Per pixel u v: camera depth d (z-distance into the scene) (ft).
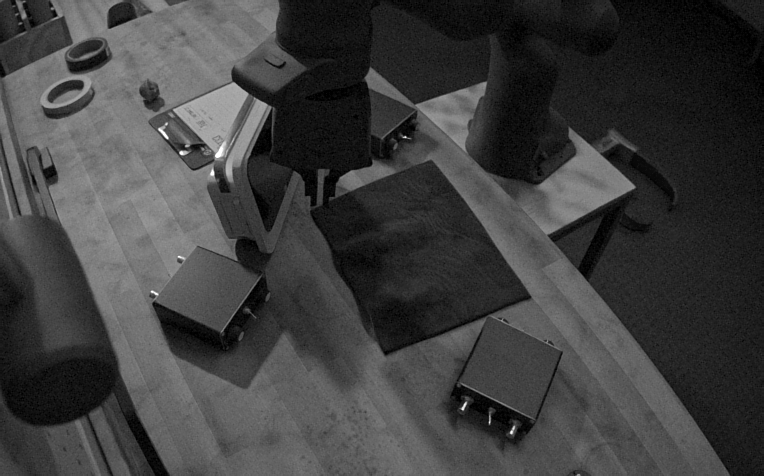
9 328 0.780
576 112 7.278
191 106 2.990
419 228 2.522
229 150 2.159
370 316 2.306
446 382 2.240
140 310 2.426
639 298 5.879
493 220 2.583
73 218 2.680
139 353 2.337
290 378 2.267
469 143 3.247
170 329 2.379
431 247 2.508
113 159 2.851
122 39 3.426
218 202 2.300
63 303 0.810
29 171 2.866
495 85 2.768
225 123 2.908
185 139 2.824
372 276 2.447
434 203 2.623
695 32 8.867
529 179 3.153
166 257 2.541
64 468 1.149
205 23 3.444
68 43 3.954
